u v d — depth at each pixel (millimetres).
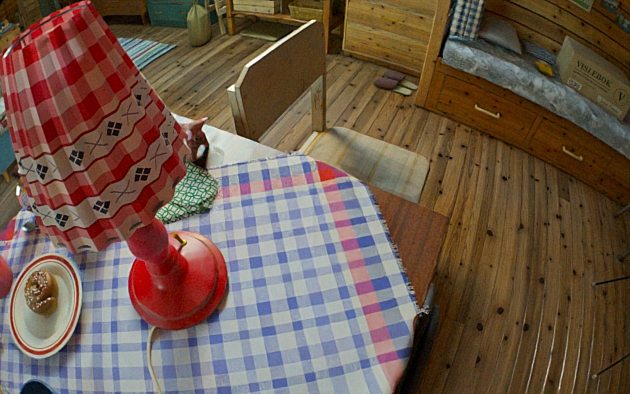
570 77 1419
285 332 422
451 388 997
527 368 1014
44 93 147
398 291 462
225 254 490
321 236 516
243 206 546
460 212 1486
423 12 1799
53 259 440
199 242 474
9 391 287
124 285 444
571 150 1589
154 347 392
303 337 418
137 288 419
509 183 1620
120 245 487
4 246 457
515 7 1722
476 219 1464
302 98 1980
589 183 1645
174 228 513
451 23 1501
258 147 634
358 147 1075
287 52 764
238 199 555
